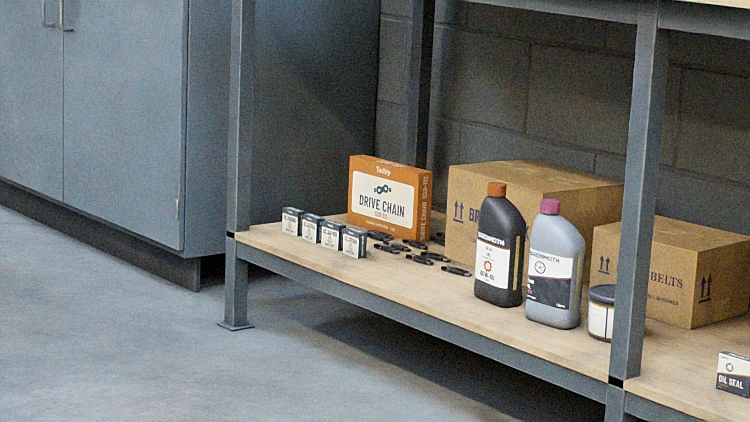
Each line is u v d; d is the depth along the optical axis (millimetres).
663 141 3138
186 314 3498
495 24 3502
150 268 3841
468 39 3582
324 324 3470
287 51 3670
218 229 3648
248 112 3306
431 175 3311
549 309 2733
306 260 3143
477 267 2897
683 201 3112
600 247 2886
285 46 3663
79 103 3908
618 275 2451
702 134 3054
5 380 2992
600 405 3011
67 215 4181
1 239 4110
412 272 3078
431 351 3308
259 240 3286
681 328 2769
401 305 2915
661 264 2789
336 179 3847
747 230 2990
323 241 3255
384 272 3068
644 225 2414
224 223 3655
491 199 2855
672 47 3093
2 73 4261
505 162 3242
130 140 3714
